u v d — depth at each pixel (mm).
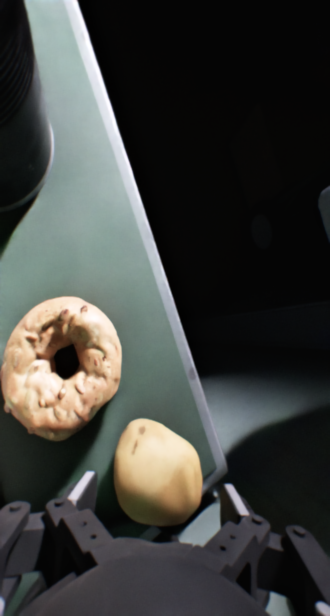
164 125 1062
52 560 110
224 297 1101
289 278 884
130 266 227
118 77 1010
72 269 211
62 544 96
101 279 218
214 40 1172
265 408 353
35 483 193
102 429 211
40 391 175
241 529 102
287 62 1312
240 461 286
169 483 180
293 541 107
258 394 395
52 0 220
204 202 1100
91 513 103
